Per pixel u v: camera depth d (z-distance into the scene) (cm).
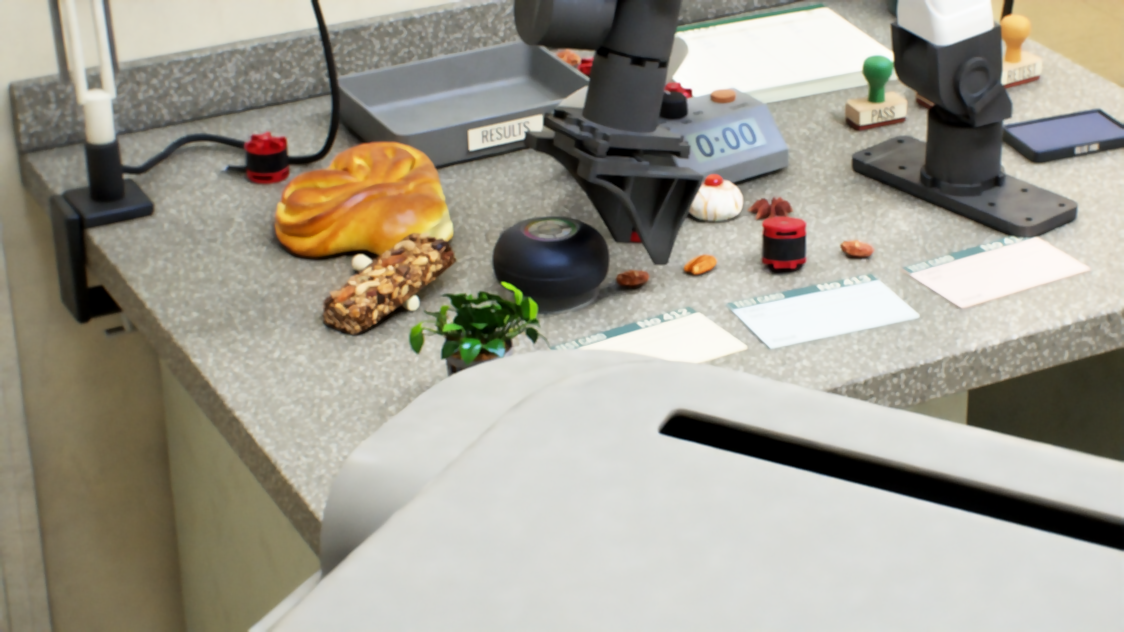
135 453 245.2
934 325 196.5
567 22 188.7
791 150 226.4
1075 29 496.2
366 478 124.6
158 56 230.3
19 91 224.2
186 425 237.0
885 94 232.4
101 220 212.9
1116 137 225.6
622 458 117.8
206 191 219.3
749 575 110.3
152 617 252.9
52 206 215.1
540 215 214.7
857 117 229.7
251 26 234.3
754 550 111.7
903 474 125.1
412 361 191.8
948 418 200.2
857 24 253.9
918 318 197.6
